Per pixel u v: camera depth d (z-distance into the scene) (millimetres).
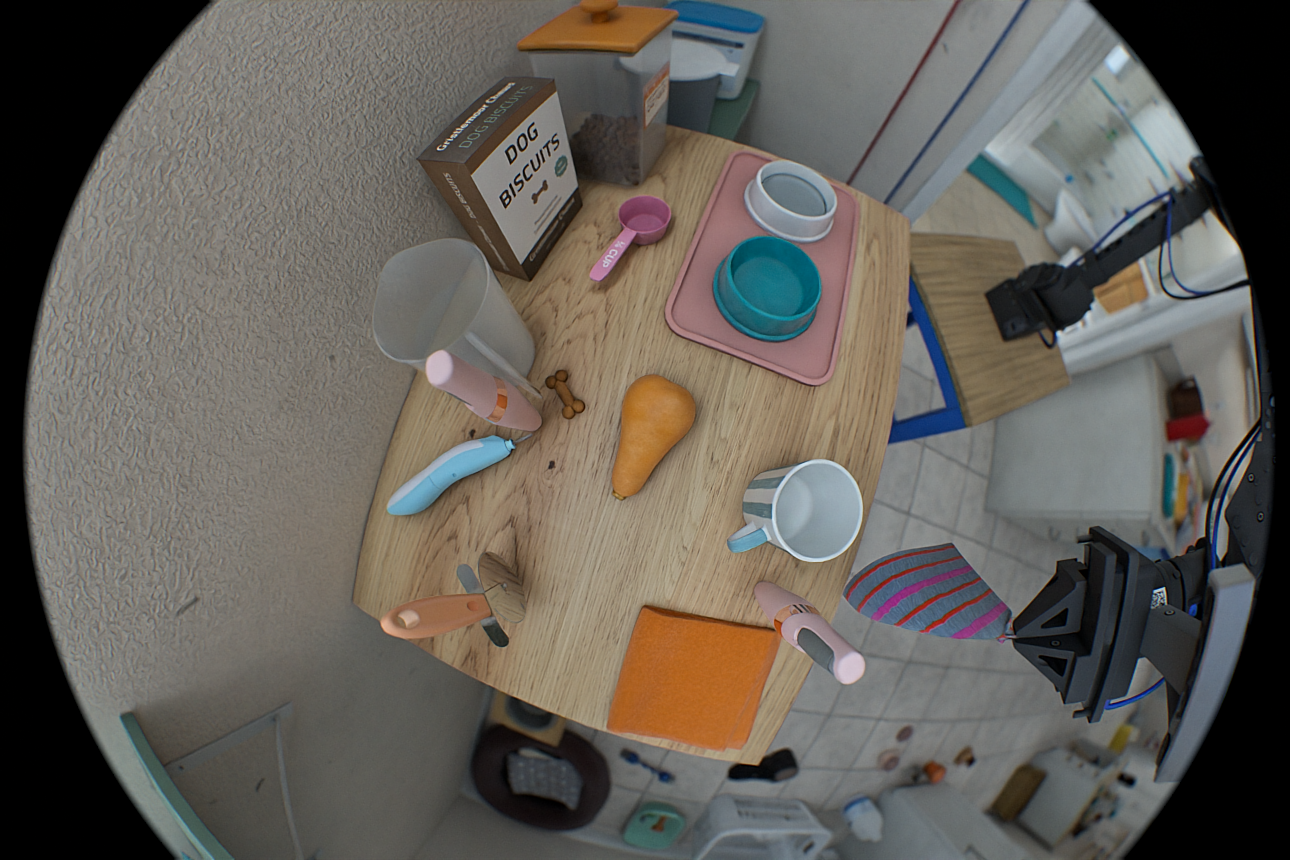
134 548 66
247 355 158
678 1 370
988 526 1233
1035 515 921
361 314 264
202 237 83
